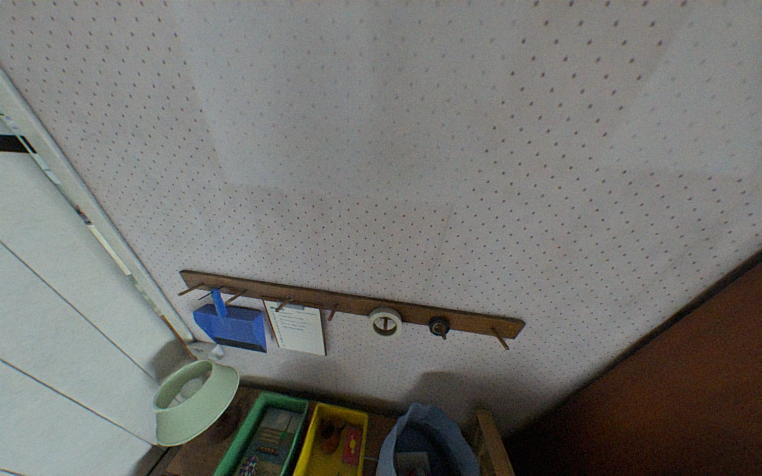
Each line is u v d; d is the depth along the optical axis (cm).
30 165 43.5
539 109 27.9
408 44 26.4
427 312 50.2
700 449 35.9
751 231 31.9
